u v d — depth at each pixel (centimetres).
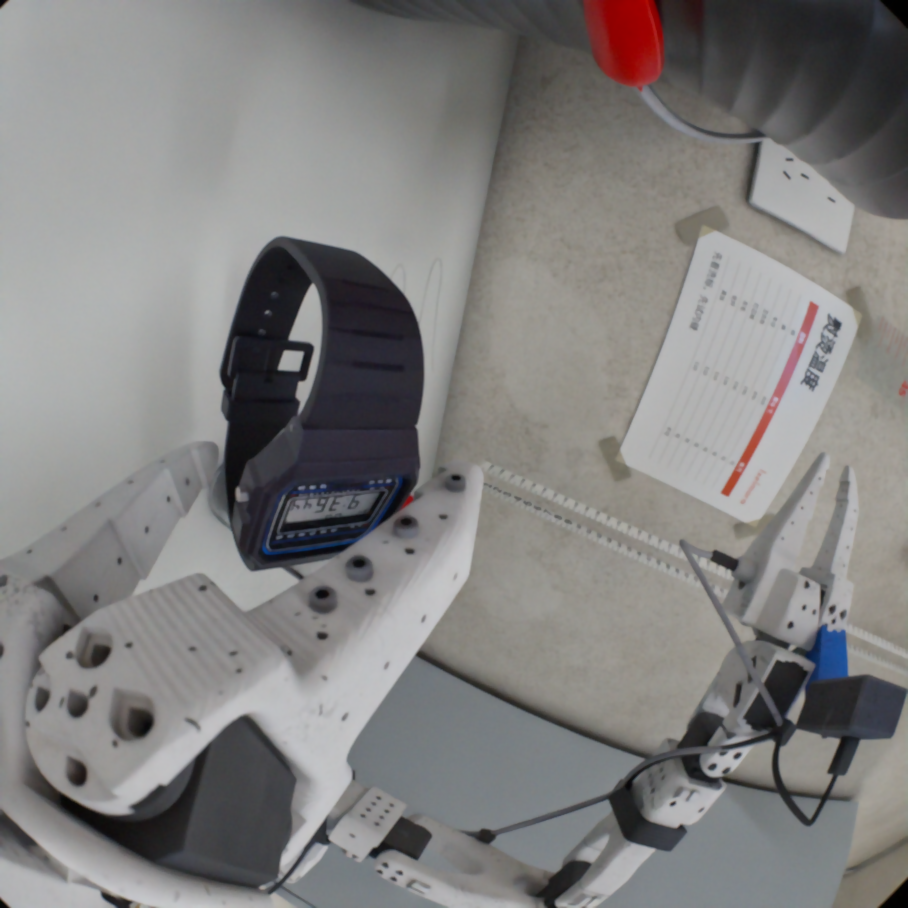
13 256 7.2
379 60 15.8
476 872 19.7
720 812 41.7
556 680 54.3
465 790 46.9
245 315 10.1
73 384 11.3
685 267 28.0
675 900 29.6
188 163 11.5
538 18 9.4
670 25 6.3
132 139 8.9
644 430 35.2
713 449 32.7
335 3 11.3
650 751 52.8
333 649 5.0
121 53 6.2
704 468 33.7
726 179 23.2
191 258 13.8
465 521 7.5
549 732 55.5
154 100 8.6
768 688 14.4
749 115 9.3
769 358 27.3
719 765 15.0
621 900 31.6
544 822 43.4
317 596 5.5
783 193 20.6
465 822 42.9
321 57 13.1
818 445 27.5
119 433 13.9
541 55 24.3
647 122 23.9
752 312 26.6
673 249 27.9
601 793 47.1
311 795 5.3
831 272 21.7
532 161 29.6
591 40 7.2
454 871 36.6
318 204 18.3
